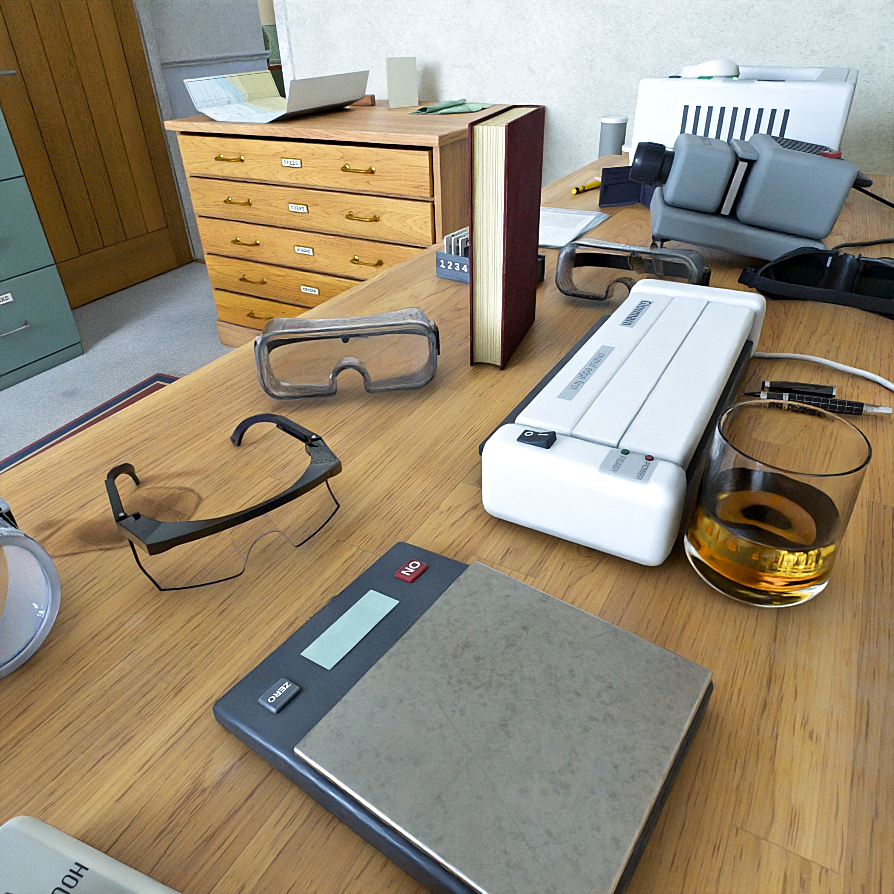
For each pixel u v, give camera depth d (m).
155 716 0.333
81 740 0.322
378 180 1.827
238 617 0.387
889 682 0.337
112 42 2.767
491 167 0.551
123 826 0.286
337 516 0.463
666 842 0.276
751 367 0.638
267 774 0.306
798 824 0.280
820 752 0.307
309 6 2.415
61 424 2.076
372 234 1.928
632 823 0.252
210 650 0.367
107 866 0.242
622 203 1.174
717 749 0.310
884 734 0.313
